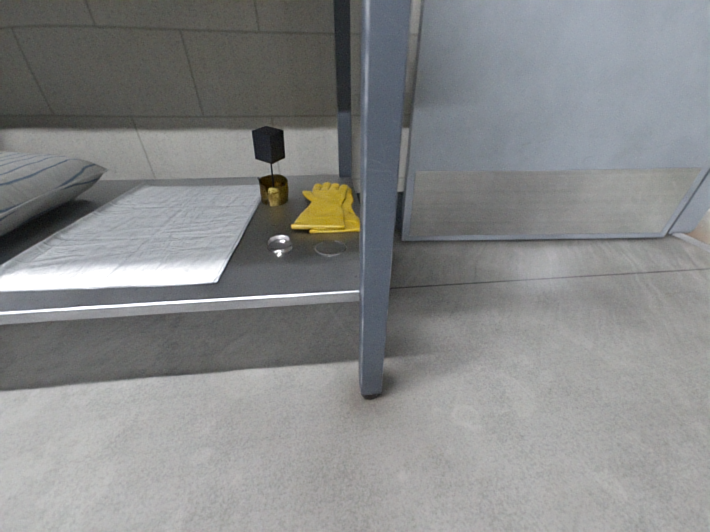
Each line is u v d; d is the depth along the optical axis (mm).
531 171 970
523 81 831
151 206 751
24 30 775
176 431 532
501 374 633
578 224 1083
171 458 496
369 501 447
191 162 985
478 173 967
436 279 916
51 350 684
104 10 770
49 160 716
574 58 807
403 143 1021
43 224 670
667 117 898
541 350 687
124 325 749
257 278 505
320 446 512
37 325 749
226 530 421
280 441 518
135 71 842
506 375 631
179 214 711
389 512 437
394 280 911
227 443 515
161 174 996
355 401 581
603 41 790
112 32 794
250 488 461
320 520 429
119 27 790
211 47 829
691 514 438
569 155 947
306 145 992
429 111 864
